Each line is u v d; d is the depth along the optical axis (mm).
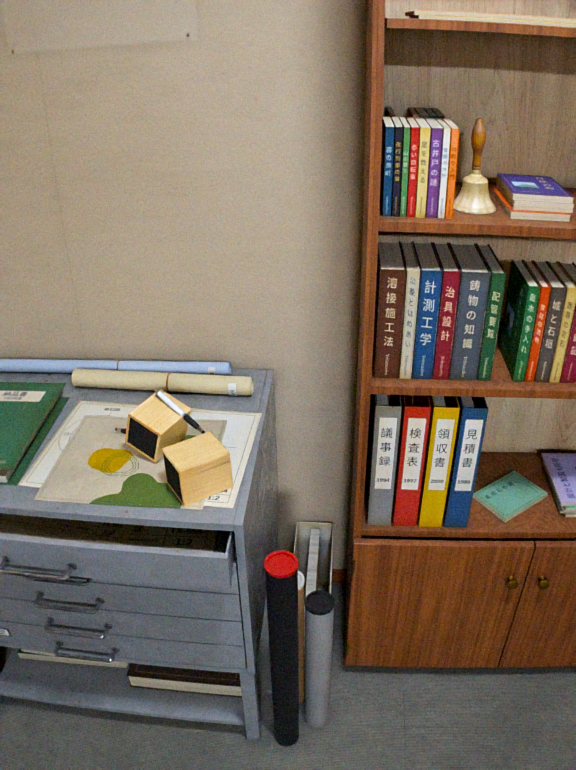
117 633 1291
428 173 1027
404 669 1651
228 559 1063
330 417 1628
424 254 1191
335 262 1420
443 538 1782
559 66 1147
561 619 1466
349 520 1799
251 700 1383
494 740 1450
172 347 1565
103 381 1465
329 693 1461
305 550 1848
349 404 1603
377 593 1458
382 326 1174
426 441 1276
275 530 1699
